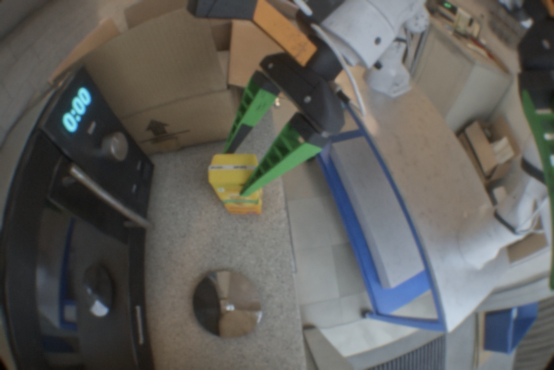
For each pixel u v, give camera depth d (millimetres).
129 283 240
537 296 226
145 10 364
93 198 202
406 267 808
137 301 245
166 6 376
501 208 291
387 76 645
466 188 506
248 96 261
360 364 837
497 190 906
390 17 134
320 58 177
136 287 254
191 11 106
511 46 548
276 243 324
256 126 432
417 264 806
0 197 72
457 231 449
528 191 196
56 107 132
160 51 224
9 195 77
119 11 568
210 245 326
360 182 1020
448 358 708
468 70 790
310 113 183
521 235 221
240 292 279
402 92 703
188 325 264
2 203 68
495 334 555
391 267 818
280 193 362
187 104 322
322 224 1261
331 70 185
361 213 976
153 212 355
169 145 397
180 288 293
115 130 258
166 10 385
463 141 1168
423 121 635
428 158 564
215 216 348
